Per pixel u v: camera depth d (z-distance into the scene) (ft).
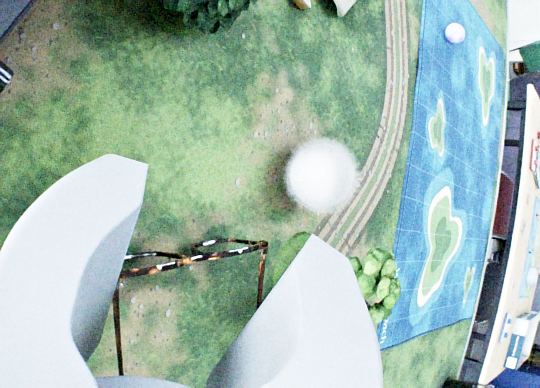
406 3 1.959
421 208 2.182
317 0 1.500
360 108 1.733
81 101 0.957
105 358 1.045
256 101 1.341
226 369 0.435
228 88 1.260
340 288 0.374
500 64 3.078
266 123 1.379
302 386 0.255
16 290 0.216
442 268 2.489
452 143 2.423
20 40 0.832
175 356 1.205
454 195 2.508
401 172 2.015
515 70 12.089
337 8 1.513
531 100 6.014
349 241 1.759
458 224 2.603
